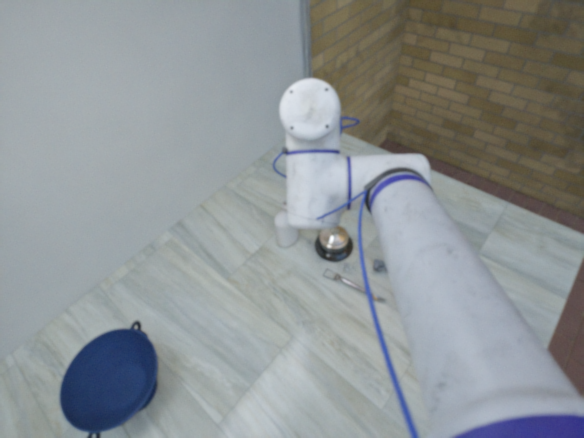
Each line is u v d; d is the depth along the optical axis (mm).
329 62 1758
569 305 1874
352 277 1155
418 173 515
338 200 574
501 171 2413
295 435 876
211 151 1343
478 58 2043
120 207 1144
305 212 574
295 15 1336
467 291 271
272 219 1353
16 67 756
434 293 284
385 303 1085
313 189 567
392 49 2228
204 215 1399
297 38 1408
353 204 579
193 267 1239
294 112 526
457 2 1929
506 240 1194
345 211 1016
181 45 1032
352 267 1160
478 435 175
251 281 1180
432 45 2176
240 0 1114
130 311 1147
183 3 975
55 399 985
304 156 564
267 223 1342
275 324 1073
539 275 1099
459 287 277
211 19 1067
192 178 1334
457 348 234
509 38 1872
